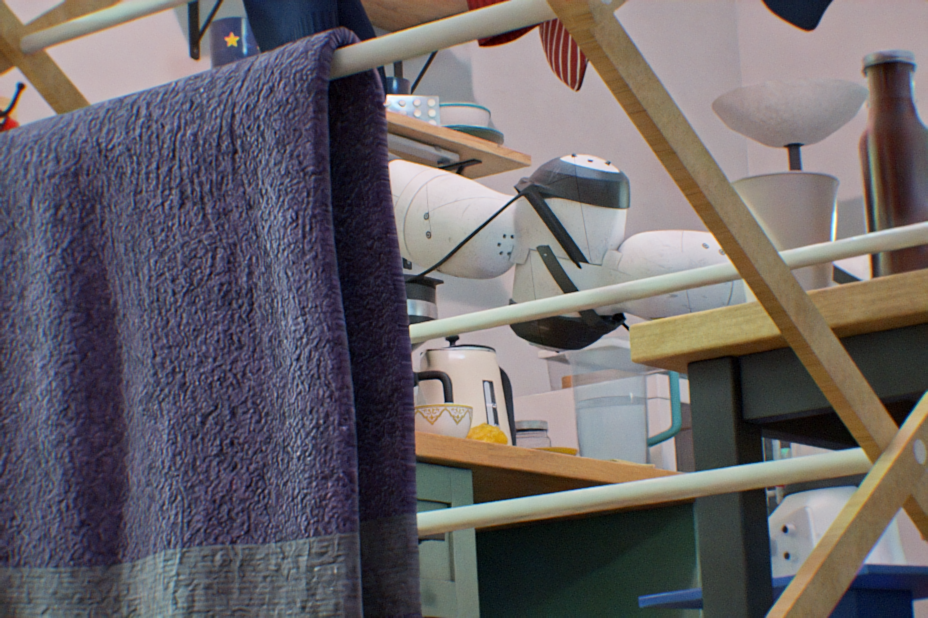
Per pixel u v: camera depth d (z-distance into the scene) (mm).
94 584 1207
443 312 4347
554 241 2740
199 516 1165
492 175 4535
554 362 4600
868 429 1257
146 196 1217
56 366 1231
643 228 4929
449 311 4361
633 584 4001
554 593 4087
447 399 3694
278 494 1147
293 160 1161
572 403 4191
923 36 5107
